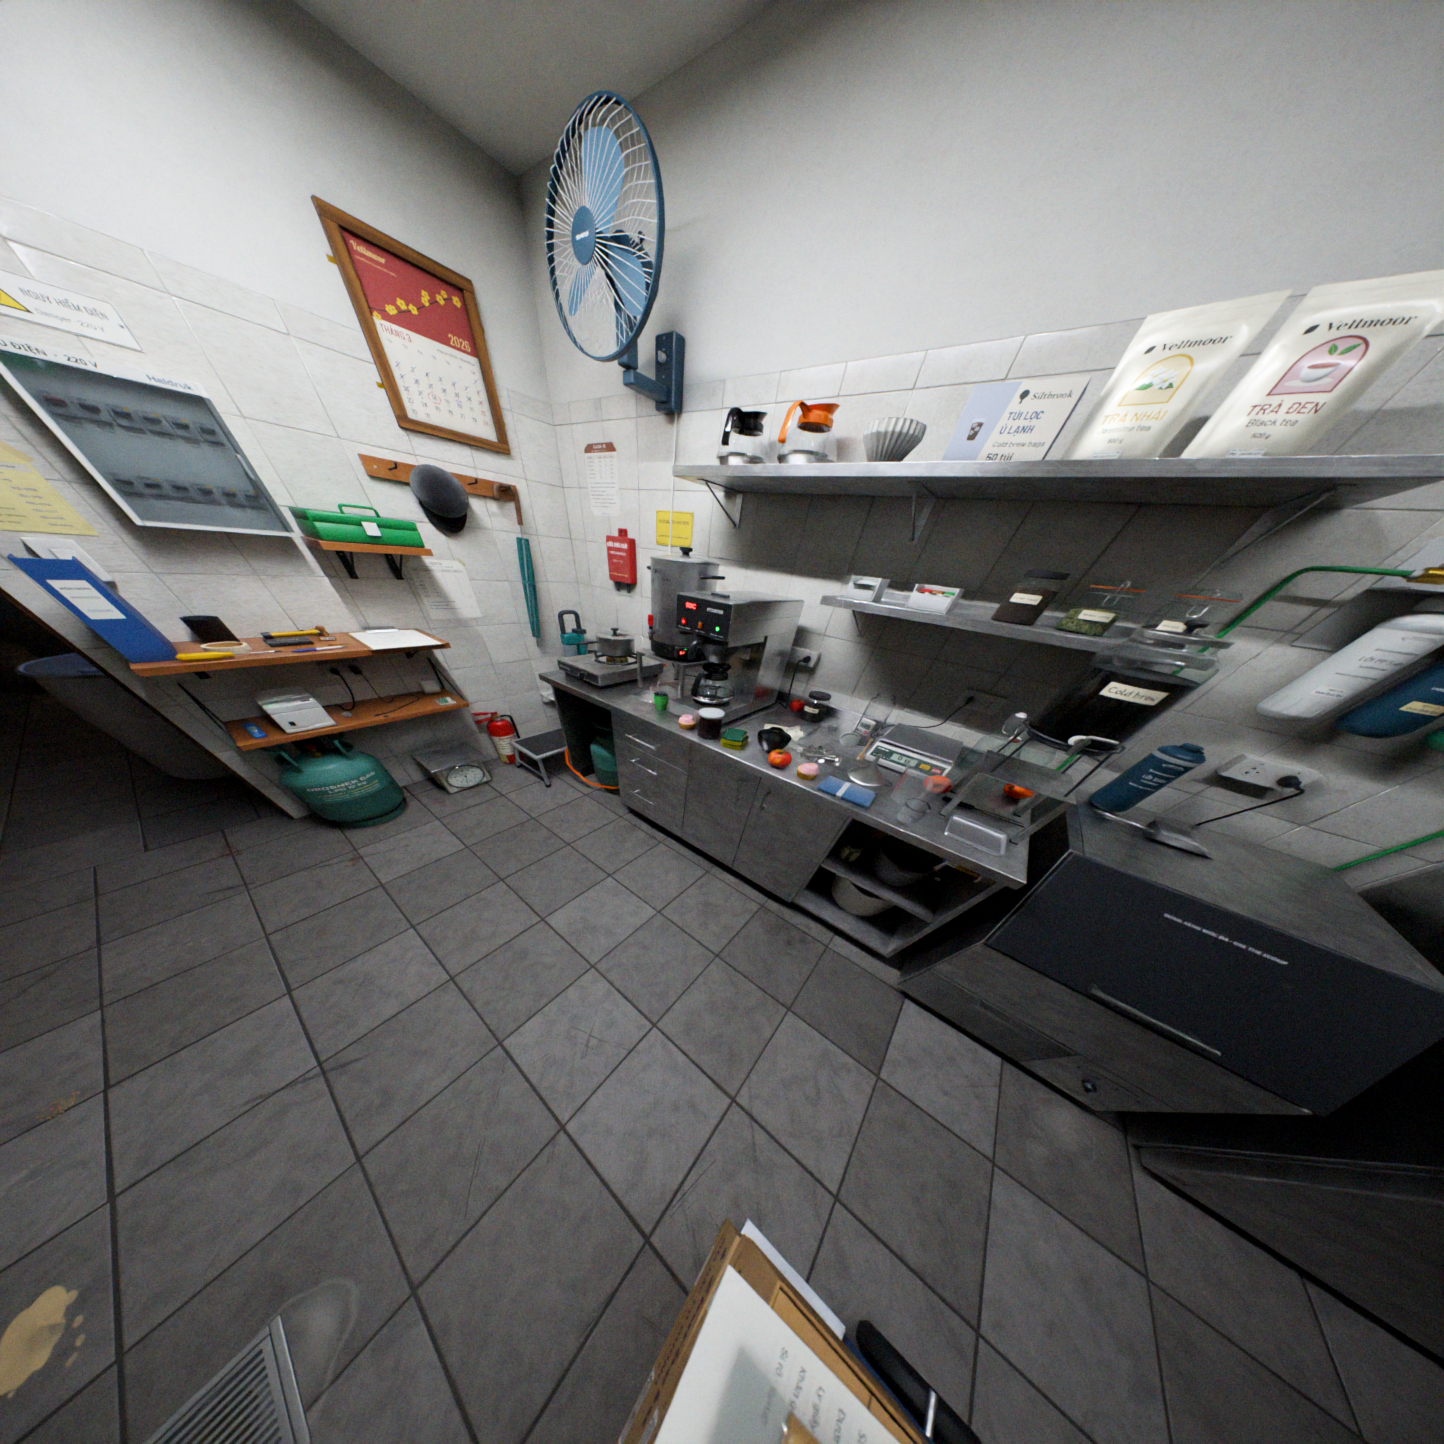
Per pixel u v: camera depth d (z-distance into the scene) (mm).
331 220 932
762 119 784
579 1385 610
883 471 796
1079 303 685
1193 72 534
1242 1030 679
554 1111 896
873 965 1317
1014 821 943
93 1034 929
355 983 1092
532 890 1439
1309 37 486
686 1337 592
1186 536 756
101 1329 609
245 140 820
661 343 1085
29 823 1461
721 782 1242
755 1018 1125
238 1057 921
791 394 1008
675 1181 818
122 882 1289
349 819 1545
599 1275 704
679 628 1090
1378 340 487
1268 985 668
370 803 1551
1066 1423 626
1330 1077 631
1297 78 501
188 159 791
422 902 1344
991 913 947
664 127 875
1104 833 894
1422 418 569
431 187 1017
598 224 813
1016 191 662
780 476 921
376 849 1532
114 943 1116
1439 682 632
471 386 1281
